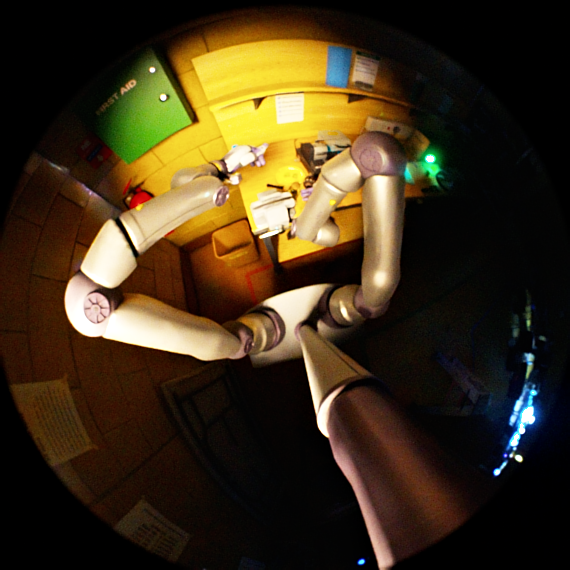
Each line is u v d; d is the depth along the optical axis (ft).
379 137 0.436
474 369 3.751
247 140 2.086
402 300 4.506
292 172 2.132
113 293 0.432
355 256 4.775
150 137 1.004
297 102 1.450
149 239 0.565
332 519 0.770
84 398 0.718
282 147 2.253
